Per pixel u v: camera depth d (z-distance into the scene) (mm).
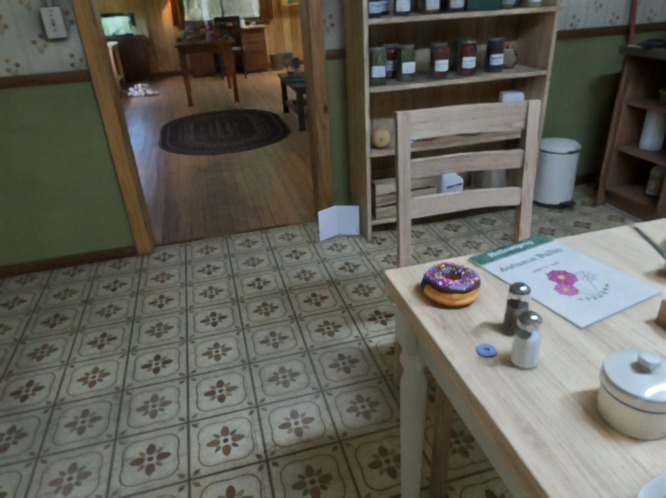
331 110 2683
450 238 2732
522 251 1016
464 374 714
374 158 2856
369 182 2583
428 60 2691
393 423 1599
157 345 2019
